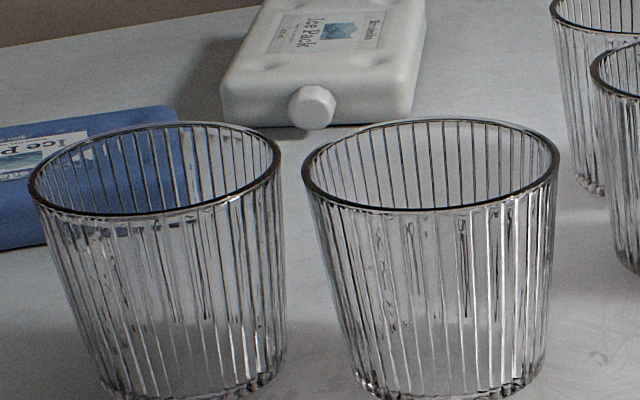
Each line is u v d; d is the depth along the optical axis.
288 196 0.687
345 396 0.538
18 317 0.594
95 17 0.973
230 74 0.748
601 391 0.537
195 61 0.853
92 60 0.862
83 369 0.558
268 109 0.749
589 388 0.539
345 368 0.554
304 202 0.681
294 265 0.627
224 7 1.006
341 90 0.744
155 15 0.989
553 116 0.764
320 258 0.632
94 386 0.547
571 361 0.555
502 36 0.875
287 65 0.756
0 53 0.880
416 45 0.801
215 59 0.855
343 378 0.548
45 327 0.587
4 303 0.605
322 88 0.742
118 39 0.893
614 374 0.547
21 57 0.872
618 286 0.605
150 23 0.918
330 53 0.770
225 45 0.876
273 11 0.835
